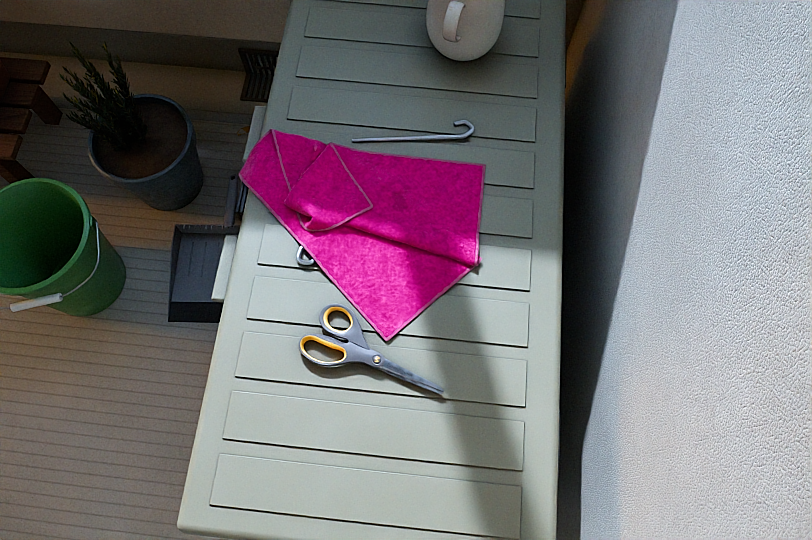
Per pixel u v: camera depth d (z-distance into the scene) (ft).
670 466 2.206
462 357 2.806
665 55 2.673
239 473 2.621
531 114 3.262
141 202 5.115
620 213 3.111
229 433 2.678
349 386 2.755
